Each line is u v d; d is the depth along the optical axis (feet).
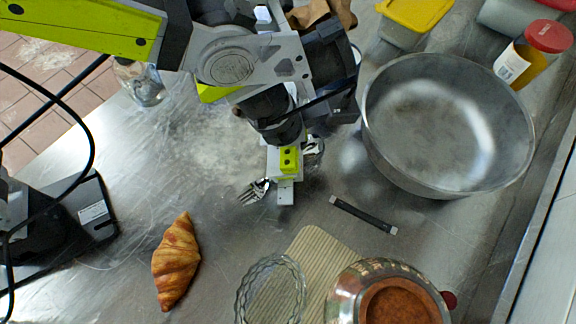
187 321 1.351
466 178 1.612
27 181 1.632
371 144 1.470
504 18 2.061
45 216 1.380
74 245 1.453
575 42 2.121
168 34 0.662
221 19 0.726
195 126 1.792
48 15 0.548
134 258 1.465
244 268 1.450
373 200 1.604
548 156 1.572
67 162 1.683
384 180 1.654
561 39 1.615
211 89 0.954
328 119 1.269
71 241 1.461
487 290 1.332
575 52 2.080
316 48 0.983
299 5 2.258
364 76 1.969
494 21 2.115
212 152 1.718
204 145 1.738
